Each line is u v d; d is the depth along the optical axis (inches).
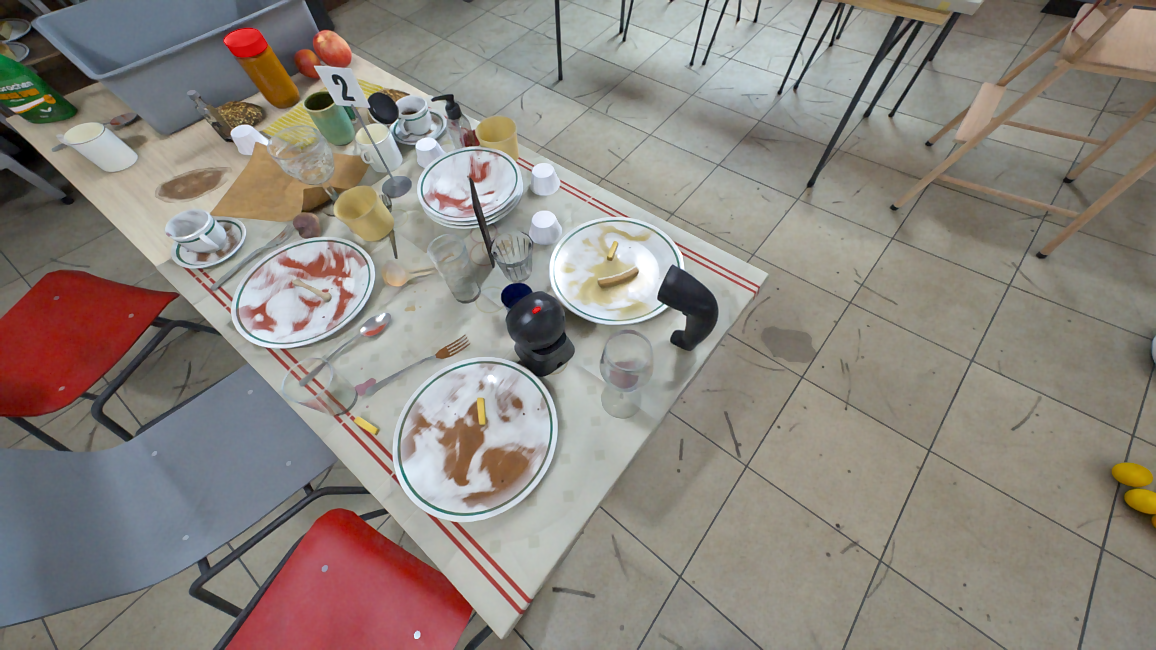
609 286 32.34
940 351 59.78
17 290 73.66
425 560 50.29
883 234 70.26
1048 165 75.16
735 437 55.32
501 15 111.54
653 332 30.54
